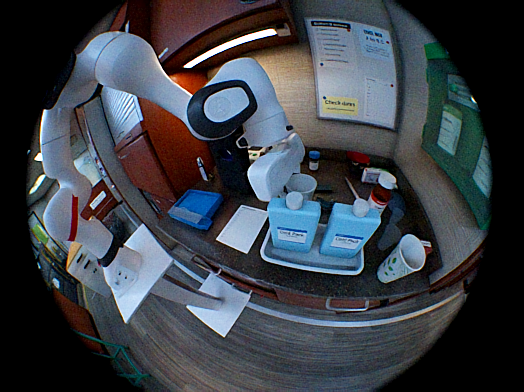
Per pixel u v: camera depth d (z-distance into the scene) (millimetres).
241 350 505
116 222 1487
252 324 694
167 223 432
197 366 320
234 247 330
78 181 131
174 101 209
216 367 347
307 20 205
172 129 451
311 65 364
